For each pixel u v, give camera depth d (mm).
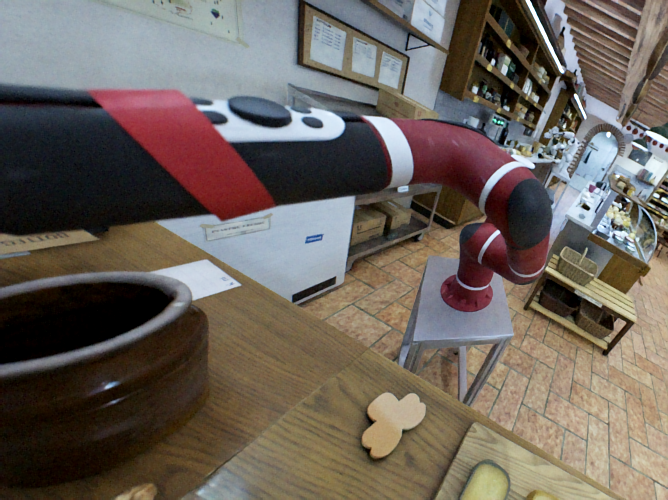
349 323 1254
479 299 869
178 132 143
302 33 1095
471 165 311
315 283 1220
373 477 333
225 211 171
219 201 163
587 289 1840
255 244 888
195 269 442
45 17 648
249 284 463
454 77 1947
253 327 411
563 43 3330
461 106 2372
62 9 661
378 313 1372
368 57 1394
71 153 119
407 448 373
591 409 1486
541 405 1361
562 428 1308
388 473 343
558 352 1754
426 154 288
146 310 279
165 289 256
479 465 361
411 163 275
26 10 626
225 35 920
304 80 1200
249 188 172
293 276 1091
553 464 446
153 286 255
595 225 2031
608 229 2394
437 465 373
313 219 1039
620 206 3915
